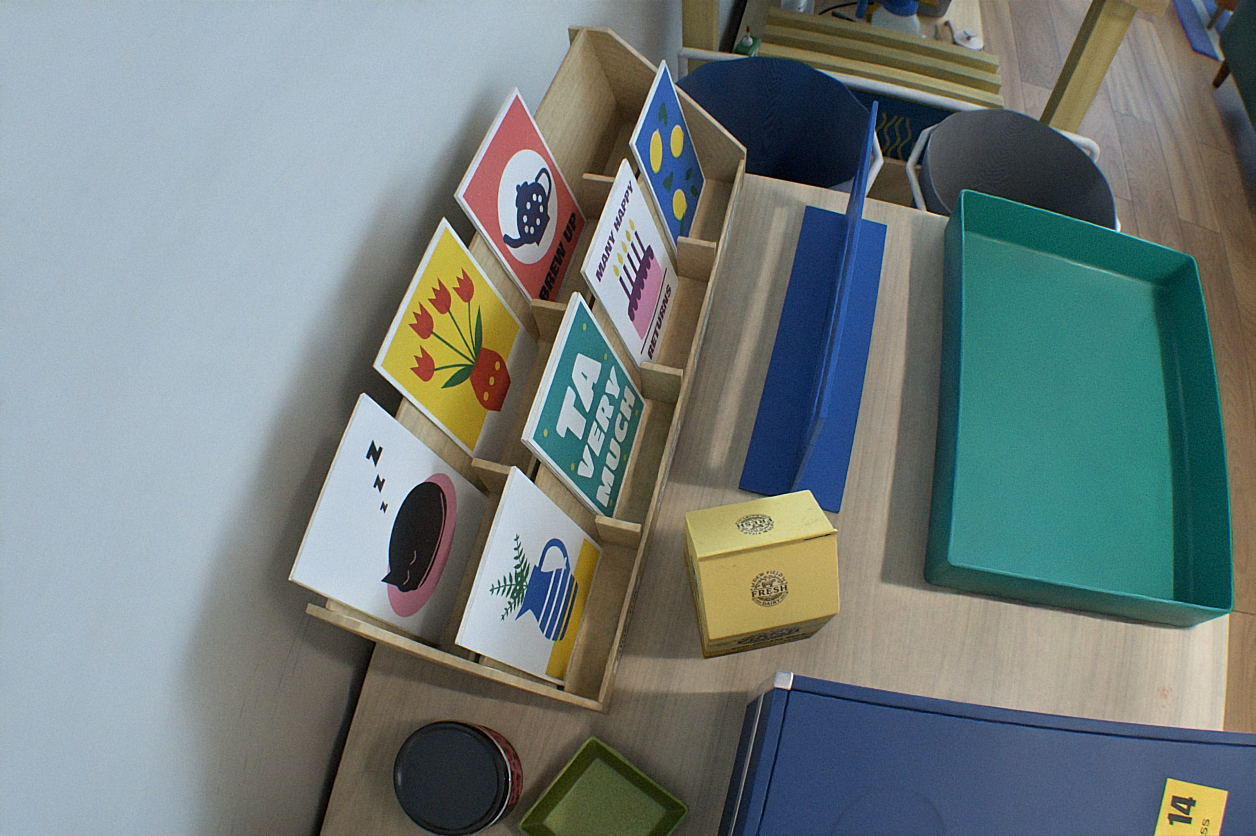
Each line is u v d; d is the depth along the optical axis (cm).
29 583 22.6
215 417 33.6
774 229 66.6
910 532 54.6
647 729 49.8
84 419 24.7
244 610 38.7
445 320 43.8
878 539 54.5
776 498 45.2
